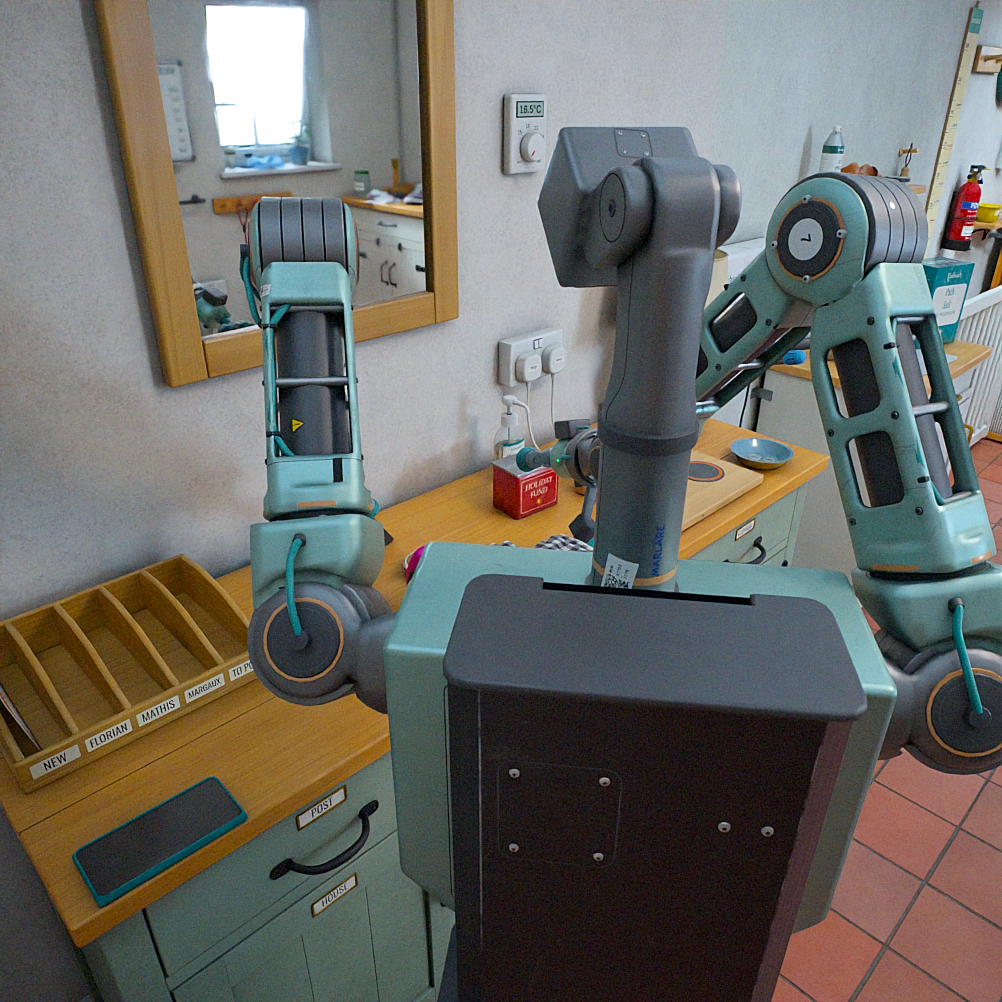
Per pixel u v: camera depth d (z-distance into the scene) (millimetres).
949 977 1487
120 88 906
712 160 1810
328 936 1046
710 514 1423
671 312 461
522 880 435
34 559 1044
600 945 453
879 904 1623
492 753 394
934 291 2302
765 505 1500
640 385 486
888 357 572
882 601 584
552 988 478
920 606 569
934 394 617
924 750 576
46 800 846
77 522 1068
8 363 944
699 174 439
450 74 1212
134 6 887
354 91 1126
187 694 955
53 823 820
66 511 1053
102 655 1049
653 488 515
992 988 1467
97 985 1254
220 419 1167
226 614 1075
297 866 921
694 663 385
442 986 557
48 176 907
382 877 1087
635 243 453
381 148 1188
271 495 647
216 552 1238
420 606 563
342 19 1077
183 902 833
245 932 920
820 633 407
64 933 1211
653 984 464
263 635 621
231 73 1000
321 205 719
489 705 379
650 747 379
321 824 948
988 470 3471
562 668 382
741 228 1994
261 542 638
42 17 851
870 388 597
